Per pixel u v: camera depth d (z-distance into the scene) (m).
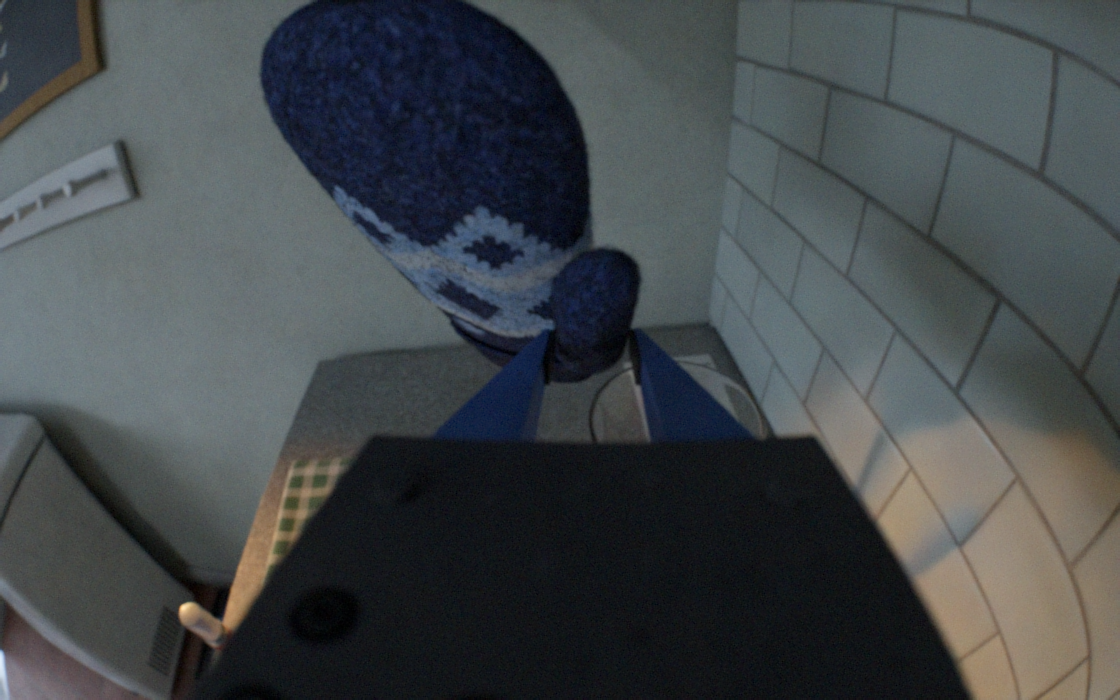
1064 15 0.098
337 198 0.155
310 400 0.629
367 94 0.096
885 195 0.306
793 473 0.061
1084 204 0.133
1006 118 0.177
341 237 0.619
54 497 0.682
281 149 0.540
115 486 0.927
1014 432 0.195
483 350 0.285
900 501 0.303
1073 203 0.141
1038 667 0.116
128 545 0.908
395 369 0.679
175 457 0.860
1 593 0.551
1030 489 0.176
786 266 0.478
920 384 0.286
